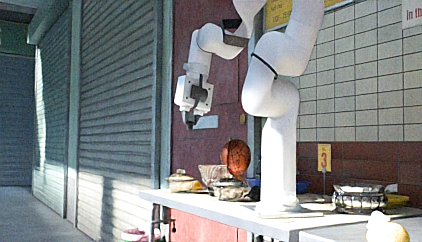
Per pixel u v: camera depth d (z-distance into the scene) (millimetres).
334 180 1631
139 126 3396
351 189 1150
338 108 1627
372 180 1480
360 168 1527
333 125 1645
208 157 2392
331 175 1645
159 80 3092
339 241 814
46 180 7023
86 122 4873
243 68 2132
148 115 3238
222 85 2290
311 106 1753
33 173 8246
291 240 923
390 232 756
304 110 1789
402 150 1383
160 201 1497
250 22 1258
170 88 2847
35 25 7430
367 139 1505
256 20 2048
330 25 1678
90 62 4807
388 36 1445
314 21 1070
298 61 1089
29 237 4523
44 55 7665
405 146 1375
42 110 7715
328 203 1374
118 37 3949
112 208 3947
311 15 1064
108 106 4148
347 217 1099
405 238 753
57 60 6602
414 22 1358
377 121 1471
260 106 1088
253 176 2004
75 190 5108
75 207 5077
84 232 4788
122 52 3832
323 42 1707
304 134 1784
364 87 1524
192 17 2624
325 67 1693
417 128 1340
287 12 1899
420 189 1324
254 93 1089
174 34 2858
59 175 6104
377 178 1463
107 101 4202
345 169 1586
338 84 1631
